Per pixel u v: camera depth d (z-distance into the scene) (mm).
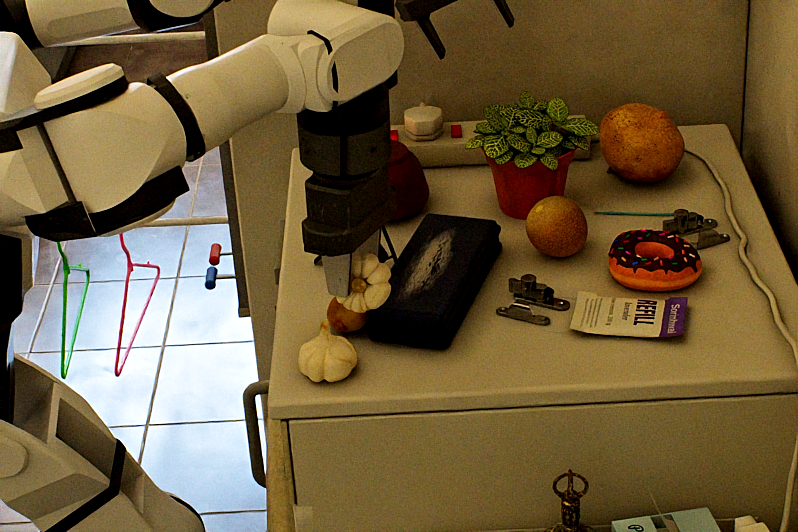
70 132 1321
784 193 1977
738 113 2193
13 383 1944
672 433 1659
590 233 1899
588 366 1660
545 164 1863
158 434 3299
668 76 2165
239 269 2337
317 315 1777
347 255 1566
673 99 2182
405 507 1706
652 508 1708
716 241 1858
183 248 3971
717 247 1853
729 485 1693
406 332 1701
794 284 1774
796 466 1628
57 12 1863
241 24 2125
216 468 3188
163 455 3236
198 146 1354
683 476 1687
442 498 1700
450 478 1687
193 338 3609
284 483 1873
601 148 1982
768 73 2030
